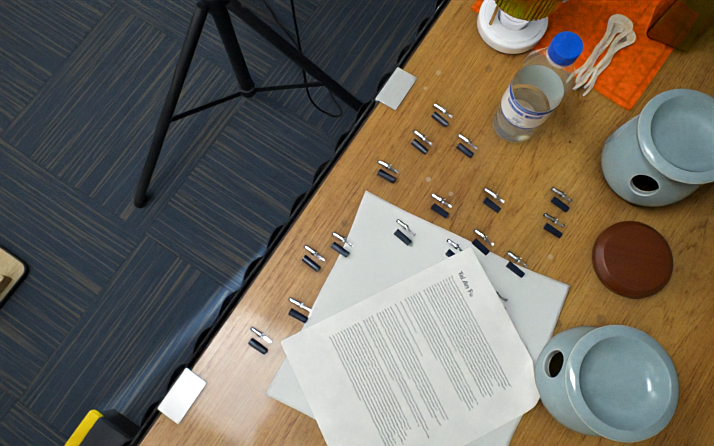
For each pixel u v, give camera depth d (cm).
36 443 168.3
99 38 200.1
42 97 194.6
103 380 172.6
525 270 76.3
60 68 197.2
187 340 175.6
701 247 77.3
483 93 82.5
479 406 72.1
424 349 73.7
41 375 172.9
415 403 72.1
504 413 71.9
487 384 72.8
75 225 184.0
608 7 85.6
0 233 183.2
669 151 68.9
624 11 85.4
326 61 198.5
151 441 71.0
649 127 67.6
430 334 74.2
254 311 74.9
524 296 75.5
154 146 165.5
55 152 189.9
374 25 202.0
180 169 188.8
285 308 75.0
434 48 84.2
